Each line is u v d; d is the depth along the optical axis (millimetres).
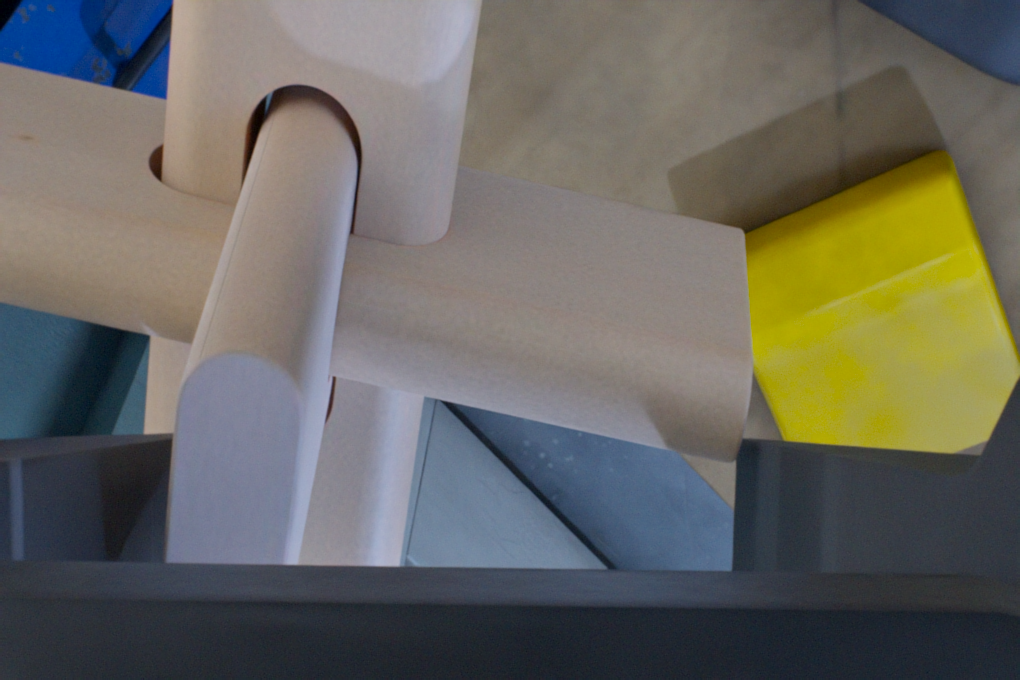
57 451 122
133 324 152
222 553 126
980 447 534
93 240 150
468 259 156
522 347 150
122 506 133
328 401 168
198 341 124
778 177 501
